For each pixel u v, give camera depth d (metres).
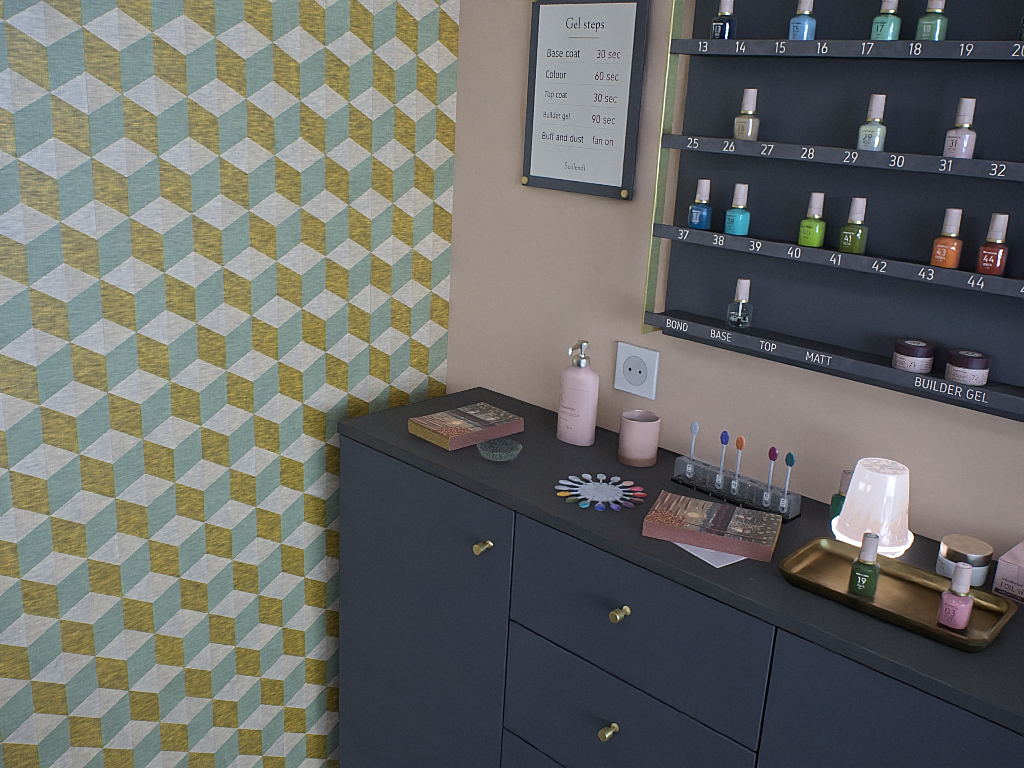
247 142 1.537
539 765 1.471
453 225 1.895
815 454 1.444
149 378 1.511
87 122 1.352
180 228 1.489
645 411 1.573
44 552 1.455
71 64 1.319
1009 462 1.256
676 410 1.605
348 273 1.743
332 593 1.900
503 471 1.495
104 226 1.404
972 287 1.156
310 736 1.949
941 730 1.018
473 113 1.806
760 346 1.366
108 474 1.500
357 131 1.684
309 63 1.584
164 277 1.490
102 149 1.376
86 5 1.315
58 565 1.476
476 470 1.493
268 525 1.747
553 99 1.646
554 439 1.645
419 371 1.928
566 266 1.714
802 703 1.130
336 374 1.778
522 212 1.764
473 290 1.888
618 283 1.642
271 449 1.712
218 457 1.637
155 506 1.572
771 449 1.378
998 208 1.197
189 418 1.579
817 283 1.378
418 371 1.926
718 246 1.384
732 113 1.423
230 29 1.472
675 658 1.251
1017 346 1.210
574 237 1.690
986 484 1.281
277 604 1.806
